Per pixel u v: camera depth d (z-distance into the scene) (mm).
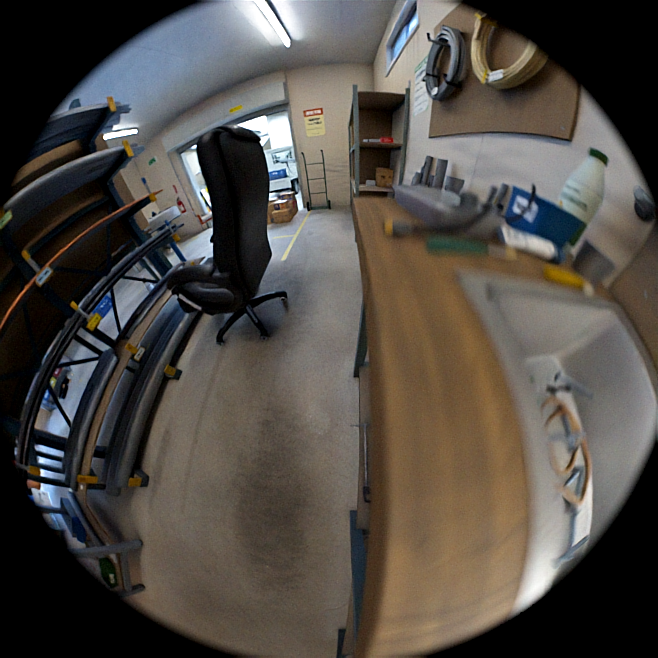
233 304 770
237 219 489
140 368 810
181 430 708
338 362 957
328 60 809
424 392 55
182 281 603
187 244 2939
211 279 625
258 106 1342
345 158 2326
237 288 704
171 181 2292
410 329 74
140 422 602
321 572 284
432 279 95
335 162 2402
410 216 175
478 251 111
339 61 835
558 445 82
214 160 299
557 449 80
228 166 341
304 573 278
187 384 905
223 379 927
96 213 420
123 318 1526
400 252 117
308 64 875
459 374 57
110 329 1420
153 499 399
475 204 122
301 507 501
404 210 192
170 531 302
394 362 64
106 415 673
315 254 1748
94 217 416
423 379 59
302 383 893
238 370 963
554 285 87
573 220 79
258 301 1177
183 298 694
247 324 1198
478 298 80
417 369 61
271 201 2717
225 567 246
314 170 2545
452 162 529
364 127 1148
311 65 906
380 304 85
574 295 74
